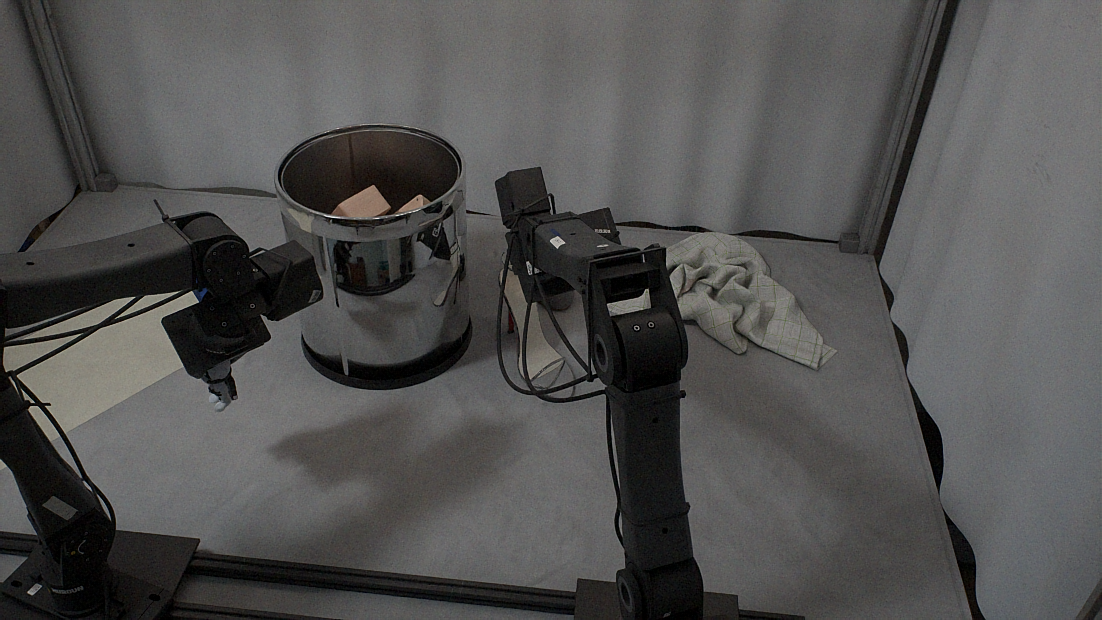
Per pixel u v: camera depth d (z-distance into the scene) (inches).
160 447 52.04
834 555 47.71
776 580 46.46
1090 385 37.02
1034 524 41.00
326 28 63.74
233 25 64.44
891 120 62.36
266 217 69.68
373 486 50.33
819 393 56.82
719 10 60.10
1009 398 44.01
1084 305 38.47
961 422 50.58
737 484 51.14
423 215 49.86
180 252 36.63
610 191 68.50
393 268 50.98
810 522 49.29
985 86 51.06
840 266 66.94
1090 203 37.94
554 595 44.58
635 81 63.38
